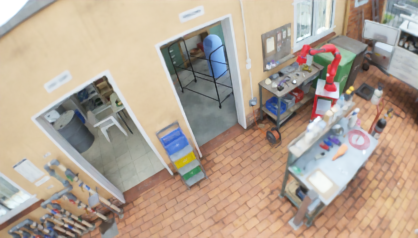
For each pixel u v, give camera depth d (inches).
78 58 64.40
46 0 46.82
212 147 137.86
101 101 207.36
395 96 126.24
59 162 76.82
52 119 173.04
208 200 110.80
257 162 121.24
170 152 98.27
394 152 96.63
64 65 62.65
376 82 142.68
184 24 79.43
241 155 127.77
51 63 59.47
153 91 89.43
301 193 87.76
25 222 79.00
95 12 59.23
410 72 93.56
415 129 100.77
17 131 62.51
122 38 69.62
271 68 115.86
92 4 57.17
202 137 146.41
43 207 81.71
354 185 92.91
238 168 121.51
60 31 55.88
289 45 118.94
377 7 147.67
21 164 69.34
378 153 100.45
